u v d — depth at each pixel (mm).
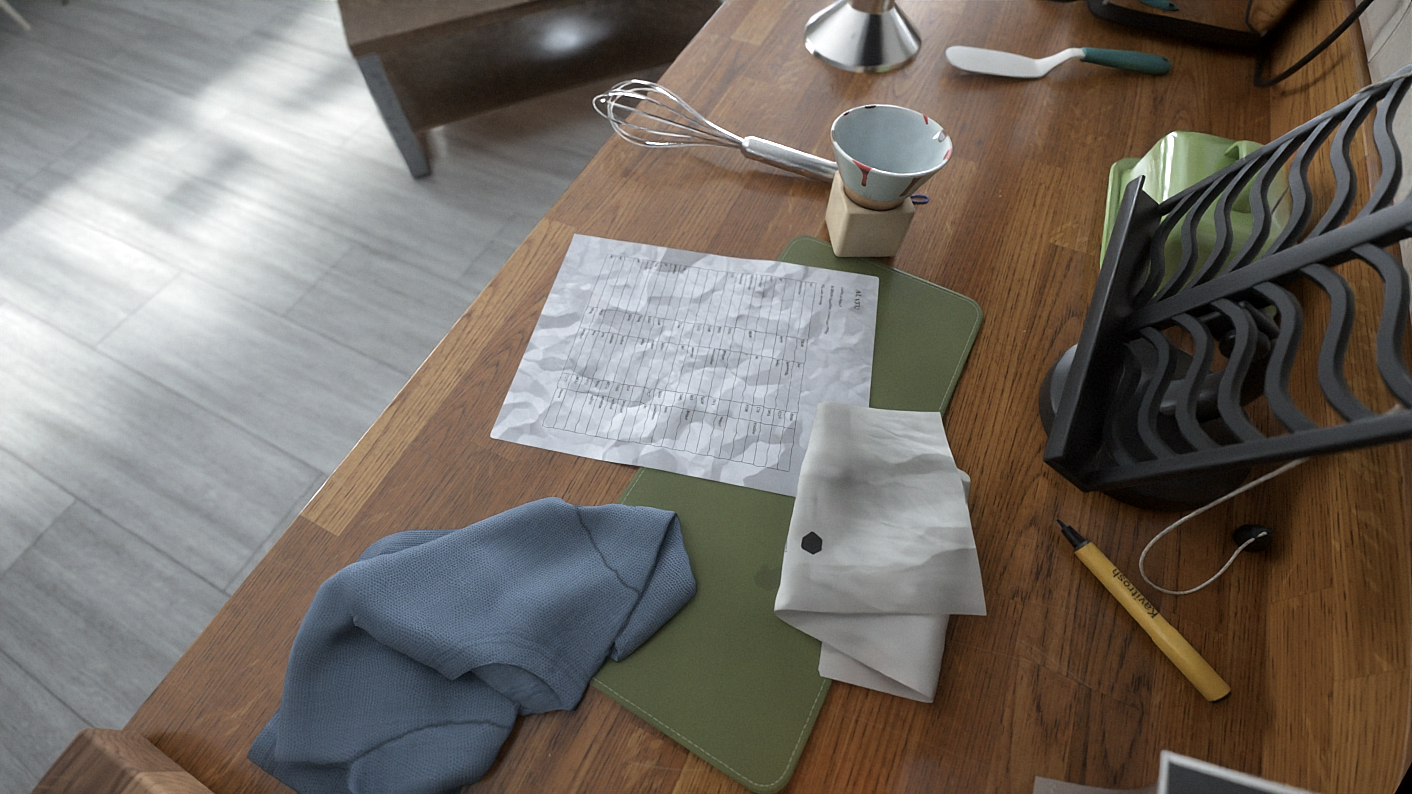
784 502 439
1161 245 429
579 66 1991
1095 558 404
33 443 1510
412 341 1643
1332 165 339
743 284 542
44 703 1207
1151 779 352
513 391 495
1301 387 447
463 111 1885
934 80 693
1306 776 322
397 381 1580
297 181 1981
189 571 1339
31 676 1234
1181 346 503
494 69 1994
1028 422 471
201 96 2231
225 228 1879
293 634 403
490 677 368
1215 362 495
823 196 601
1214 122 646
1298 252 321
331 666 370
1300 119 589
